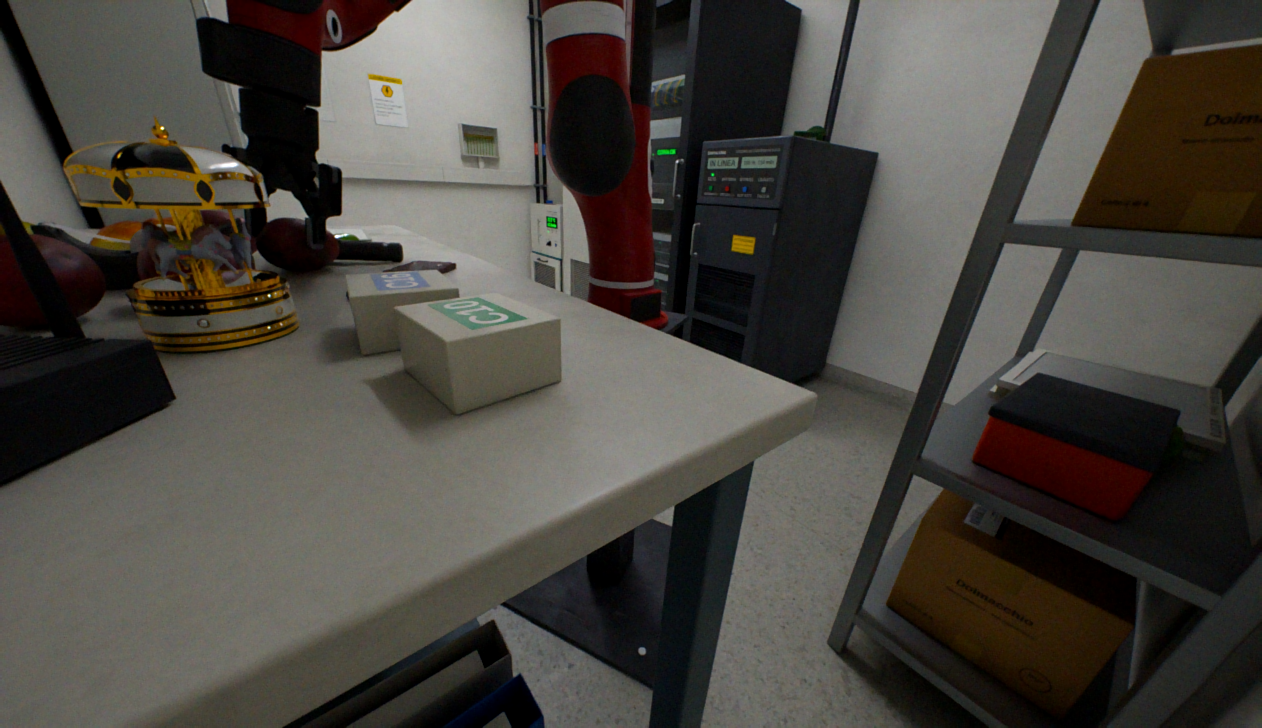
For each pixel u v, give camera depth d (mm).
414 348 260
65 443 188
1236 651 598
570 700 890
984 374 1923
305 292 472
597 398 263
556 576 1157
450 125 3207
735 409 257
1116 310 1570
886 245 2124
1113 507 643
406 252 763
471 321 249
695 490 224
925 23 1823
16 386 172
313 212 522
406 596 134
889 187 2060
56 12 858
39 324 331
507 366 249
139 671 110
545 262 3620
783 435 270
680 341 370
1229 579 532
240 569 139
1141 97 535
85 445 197
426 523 161
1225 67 486
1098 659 706
